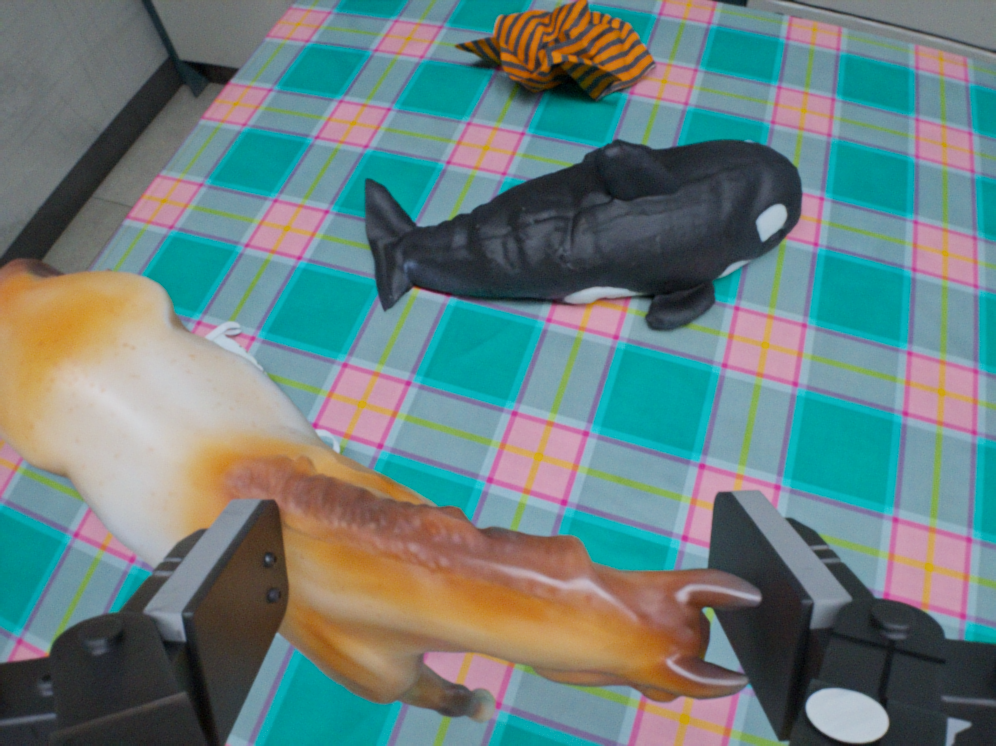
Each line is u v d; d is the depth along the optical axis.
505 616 0.099
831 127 0.734
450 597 0.102
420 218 0.704
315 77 0.823
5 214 1.645
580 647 0.097
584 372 0.610
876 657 0.071
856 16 1.197
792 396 0.586
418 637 0.118
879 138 0.724
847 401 0.581
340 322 0.650
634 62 0.770
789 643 0.087
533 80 0.715
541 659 0.101
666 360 0.610
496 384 0.609
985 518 0.524
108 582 0.545
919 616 0.077
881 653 0.071
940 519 0.527
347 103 0.796
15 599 0.541
